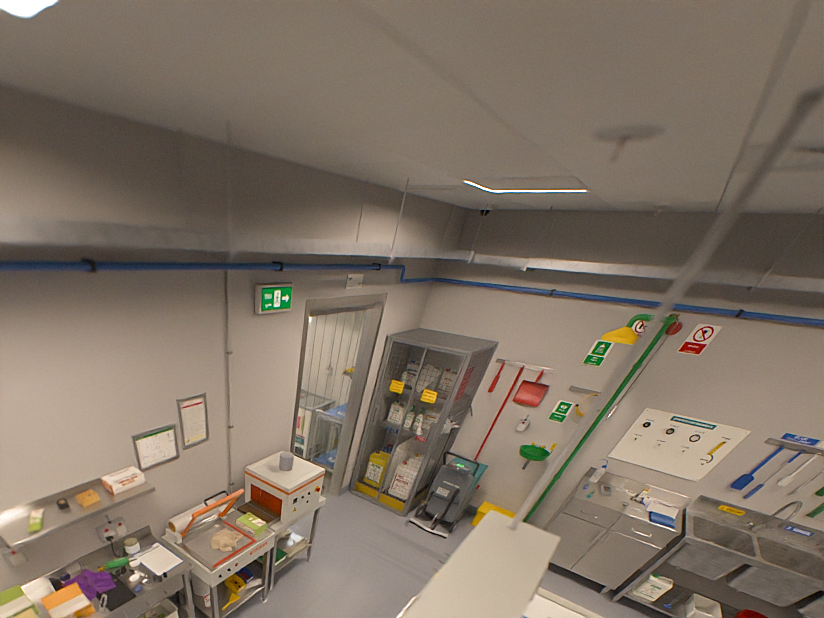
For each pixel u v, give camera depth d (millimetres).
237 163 1669
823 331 2476
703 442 3082
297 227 2083
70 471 1980
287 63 826
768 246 2457
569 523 3565
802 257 2397
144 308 1829
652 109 933
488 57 741
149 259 1732
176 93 1056
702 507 3279
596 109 958
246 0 616
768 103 857
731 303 2664
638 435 3326
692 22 592
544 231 3105
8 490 1797
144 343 1919
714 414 2976
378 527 4399
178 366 2136
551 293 3209
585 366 3348
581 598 3663
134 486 2138
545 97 907
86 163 1297
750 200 2027
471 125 1147
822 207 2084
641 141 1182
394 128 1226
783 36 610
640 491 3501
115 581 2266
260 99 1053
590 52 698
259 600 3412
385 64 799
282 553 3491
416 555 4036
